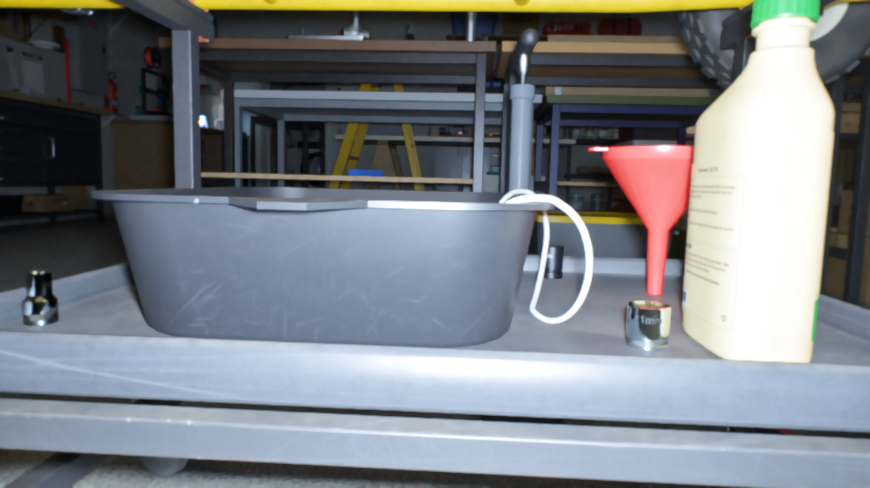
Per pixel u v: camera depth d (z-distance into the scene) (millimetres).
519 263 406
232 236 379
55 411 309
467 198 704
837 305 478
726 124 384
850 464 282
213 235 380
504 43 2055
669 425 1021
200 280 389
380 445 295
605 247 2191
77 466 555
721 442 291
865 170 2057
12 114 3802
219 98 7305
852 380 300
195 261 386
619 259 728
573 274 729
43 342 324
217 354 319
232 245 381
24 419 305
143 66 6080
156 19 701
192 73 757
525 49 924
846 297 2120
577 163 7129
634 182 584
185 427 300
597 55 2071
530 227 405
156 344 322
